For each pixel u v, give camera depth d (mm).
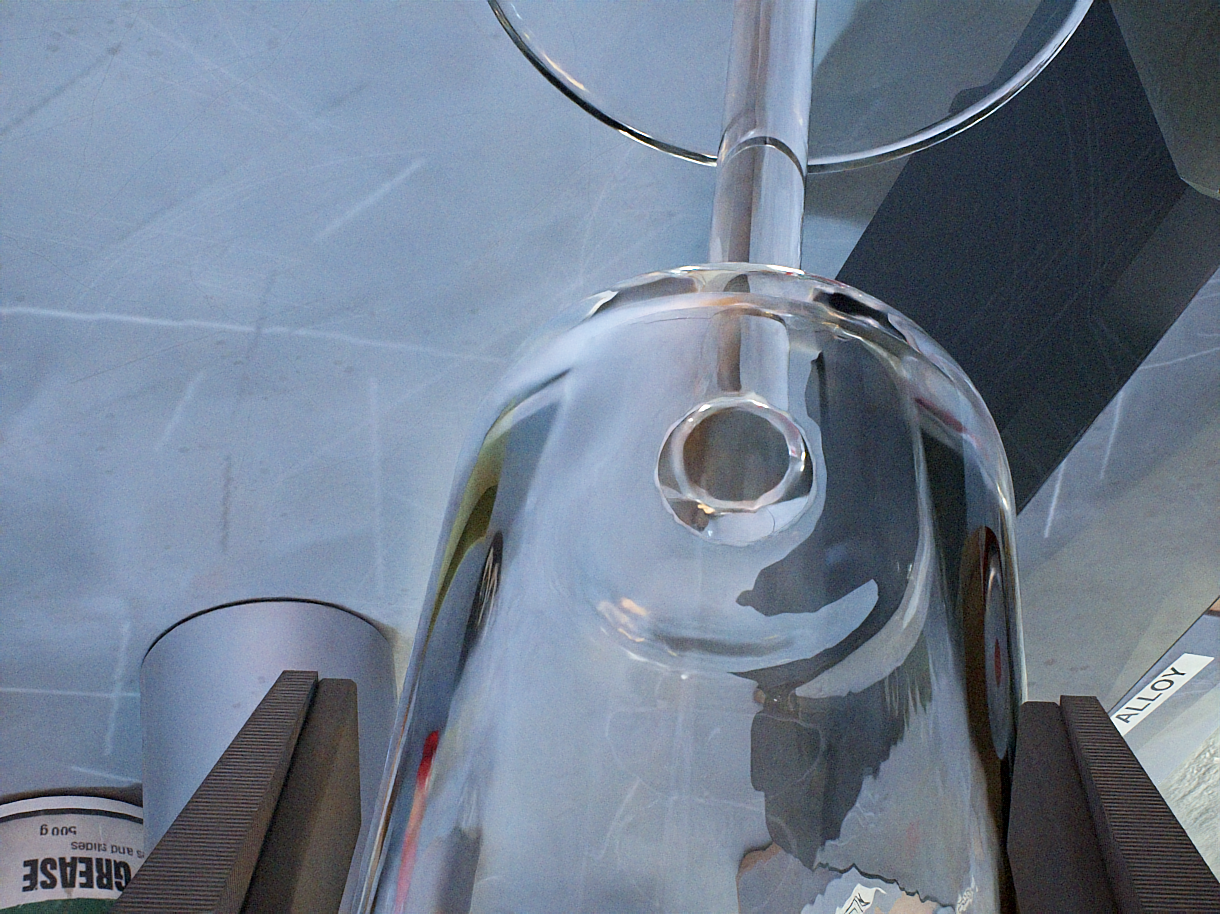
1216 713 858
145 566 688
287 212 574
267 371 623
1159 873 96
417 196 576
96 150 548
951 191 459
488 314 616
